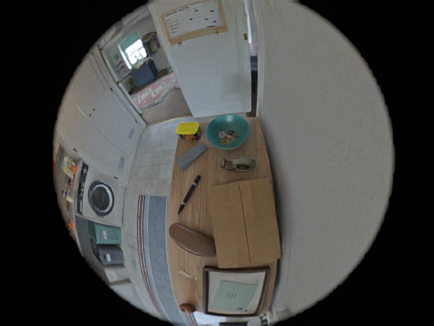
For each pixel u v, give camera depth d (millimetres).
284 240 265
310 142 165
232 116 436
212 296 183
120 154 1249
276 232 208
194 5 321
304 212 182
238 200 256
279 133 321
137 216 1119
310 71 110
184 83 1180
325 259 75
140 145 1654
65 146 328
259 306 131
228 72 1088
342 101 71
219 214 248
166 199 1188
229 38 722
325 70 78
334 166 105
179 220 335
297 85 164
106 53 1308
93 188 713
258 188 261
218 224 238
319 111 123
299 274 123
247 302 153
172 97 2134
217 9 400
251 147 415
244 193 261
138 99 2605
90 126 682
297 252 171
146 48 1938
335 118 92
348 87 53
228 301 164
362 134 51
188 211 346
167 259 858
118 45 1430
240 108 1542
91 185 693
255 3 93
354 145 66
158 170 1378
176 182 397
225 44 785
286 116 251
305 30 61
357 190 59
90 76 419
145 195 1241
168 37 614
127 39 1445
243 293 179
